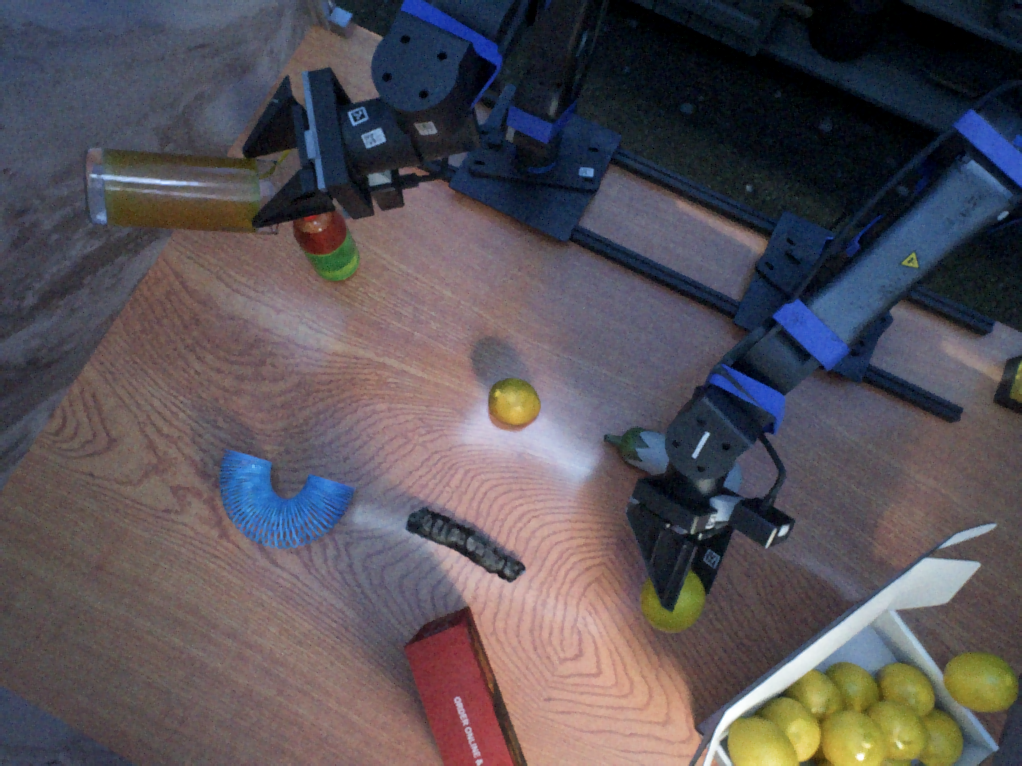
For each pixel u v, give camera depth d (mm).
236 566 926
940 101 1790
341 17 1081
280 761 875
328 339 996
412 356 992
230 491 930
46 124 744
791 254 987
